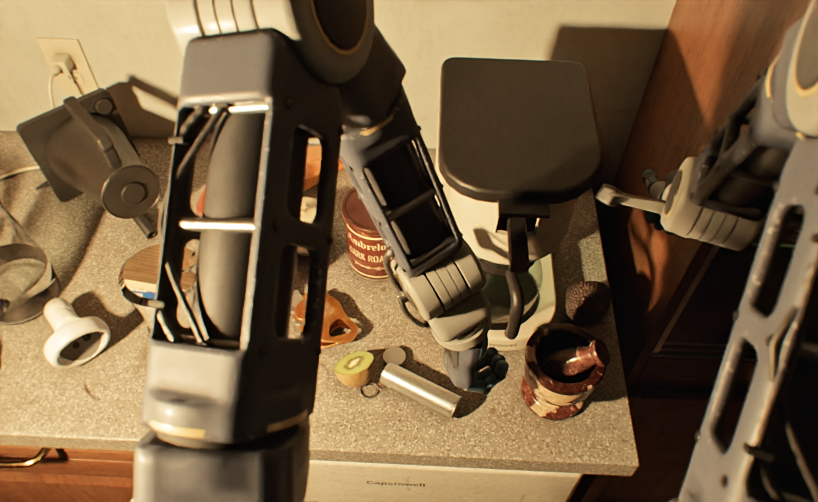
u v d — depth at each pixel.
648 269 1.073
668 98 1.017
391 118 0.488
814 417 0.292
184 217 0.386
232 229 0.369
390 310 1.024
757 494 0.297
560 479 0.954
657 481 1.494
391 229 0.559
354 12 0.402
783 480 0.300
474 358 0.730
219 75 0.374
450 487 0.998
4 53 1.136
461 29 1.061
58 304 0.950
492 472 0.947
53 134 1.069
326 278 0.408
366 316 1.017
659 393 1.179
